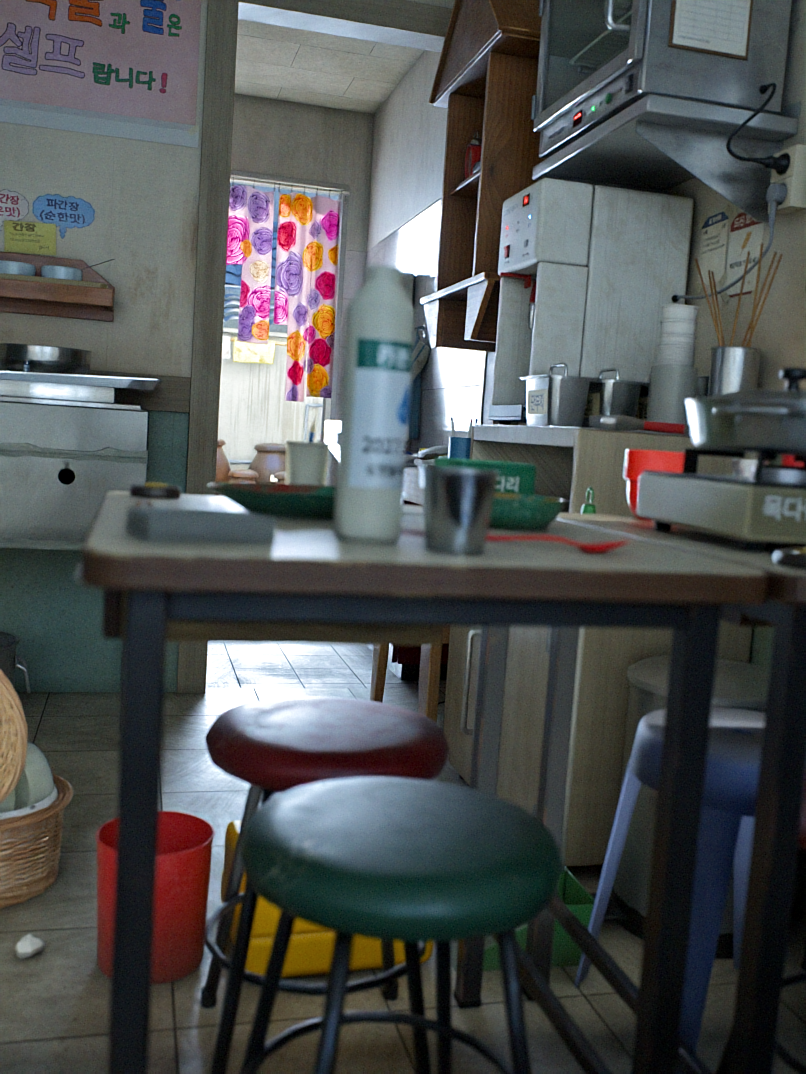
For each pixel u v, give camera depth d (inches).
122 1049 32.46
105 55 111.46
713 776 51.42
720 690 64.72
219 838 79.66
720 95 74.30
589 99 81.39
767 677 68.01
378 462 35.59
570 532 46.11
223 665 136.13
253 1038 41.70
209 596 31.79
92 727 105.57
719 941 65.75
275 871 34.68
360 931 32.95
